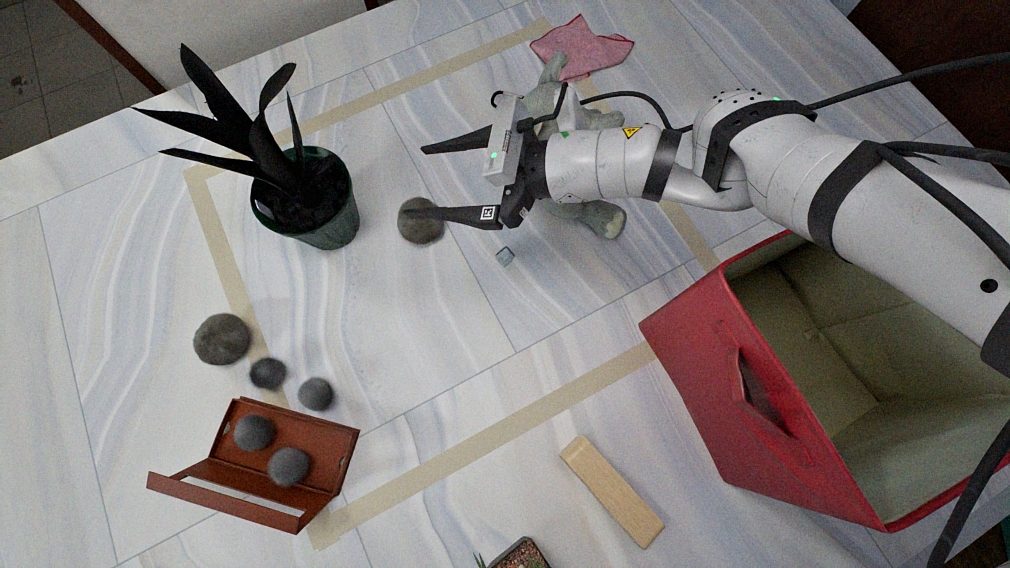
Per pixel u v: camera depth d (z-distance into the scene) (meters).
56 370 0.680
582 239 0.742
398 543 0.606
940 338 0.513
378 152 0.796
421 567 0.597
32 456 0.642
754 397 0.456
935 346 0.523
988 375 0.480
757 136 0.323
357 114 0.822
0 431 0.653
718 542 0.603
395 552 0.602
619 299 0.710
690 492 0.623
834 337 0.658
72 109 1.728
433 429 0.651
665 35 0.875
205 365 0.682
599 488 0.561
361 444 0.645
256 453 0.628
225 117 0.536
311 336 0.695
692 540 0.604
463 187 0.773
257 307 0.709
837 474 0.380
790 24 0.883
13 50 1.824
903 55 0.959
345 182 0.641
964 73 0.877
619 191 0.424
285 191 0.600
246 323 0.701
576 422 0.653
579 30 0.857
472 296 0.713
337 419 0.656
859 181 0.246
